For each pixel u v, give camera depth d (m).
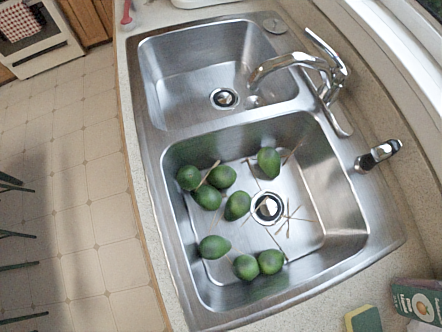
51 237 1.227
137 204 0.425
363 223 0.421
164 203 0.423
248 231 0.582
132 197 0.428
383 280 0.368
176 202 0.489
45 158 1.428
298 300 0.358
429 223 0.371
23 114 1.575
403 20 0.361
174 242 0.397
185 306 0.354
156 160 0.454
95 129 1.517
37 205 1.299
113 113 1.566
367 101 0.479
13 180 1.256
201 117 0.704
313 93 0.527
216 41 0.690
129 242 1.245
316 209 0.602
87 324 1.047
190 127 0.483
